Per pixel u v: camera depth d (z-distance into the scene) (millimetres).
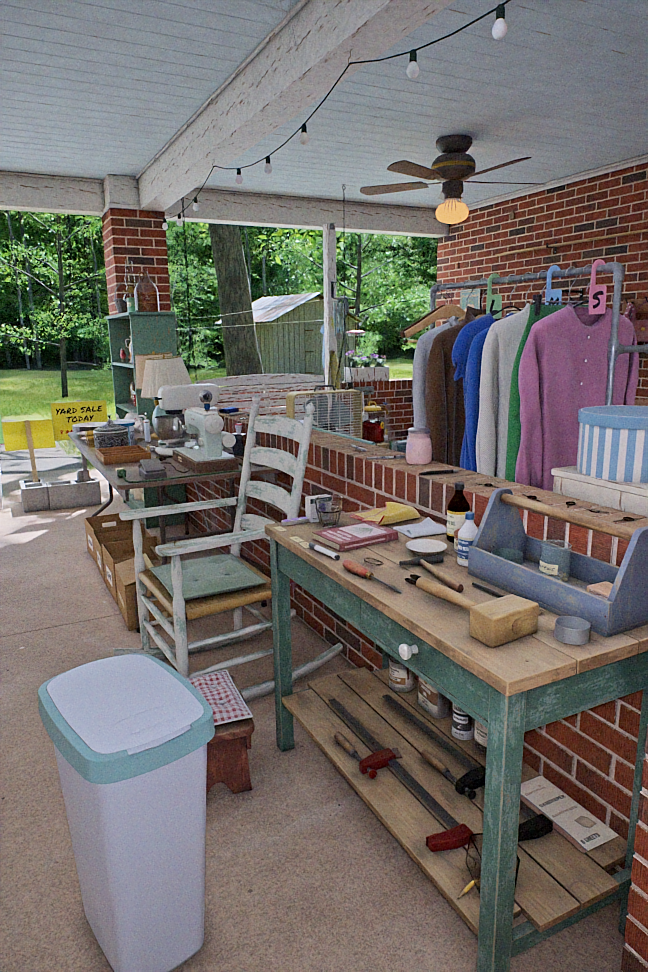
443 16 2617
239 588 2433
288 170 5003
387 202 6247
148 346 4486
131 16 2580
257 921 1533
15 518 5054
